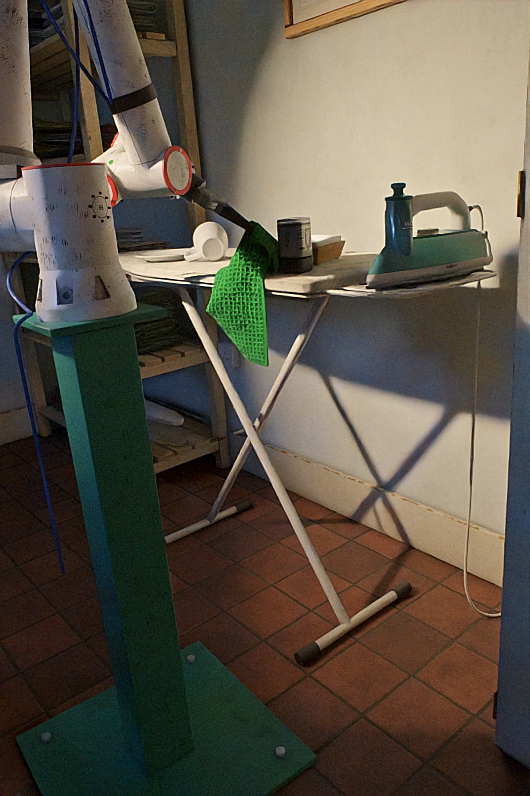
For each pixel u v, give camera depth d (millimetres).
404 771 1180
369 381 1869
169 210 2449
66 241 893
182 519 2154
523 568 1019
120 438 1007
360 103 1637
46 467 2666
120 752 1252
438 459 1746
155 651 1139
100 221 909
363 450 1966
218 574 1830
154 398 2957
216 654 1515
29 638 1622
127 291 957
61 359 985
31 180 877
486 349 1541
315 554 1578
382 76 1566
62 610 1723
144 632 1115
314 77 1731
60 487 2468
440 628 1543
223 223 2210
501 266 1455
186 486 2394
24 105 960
